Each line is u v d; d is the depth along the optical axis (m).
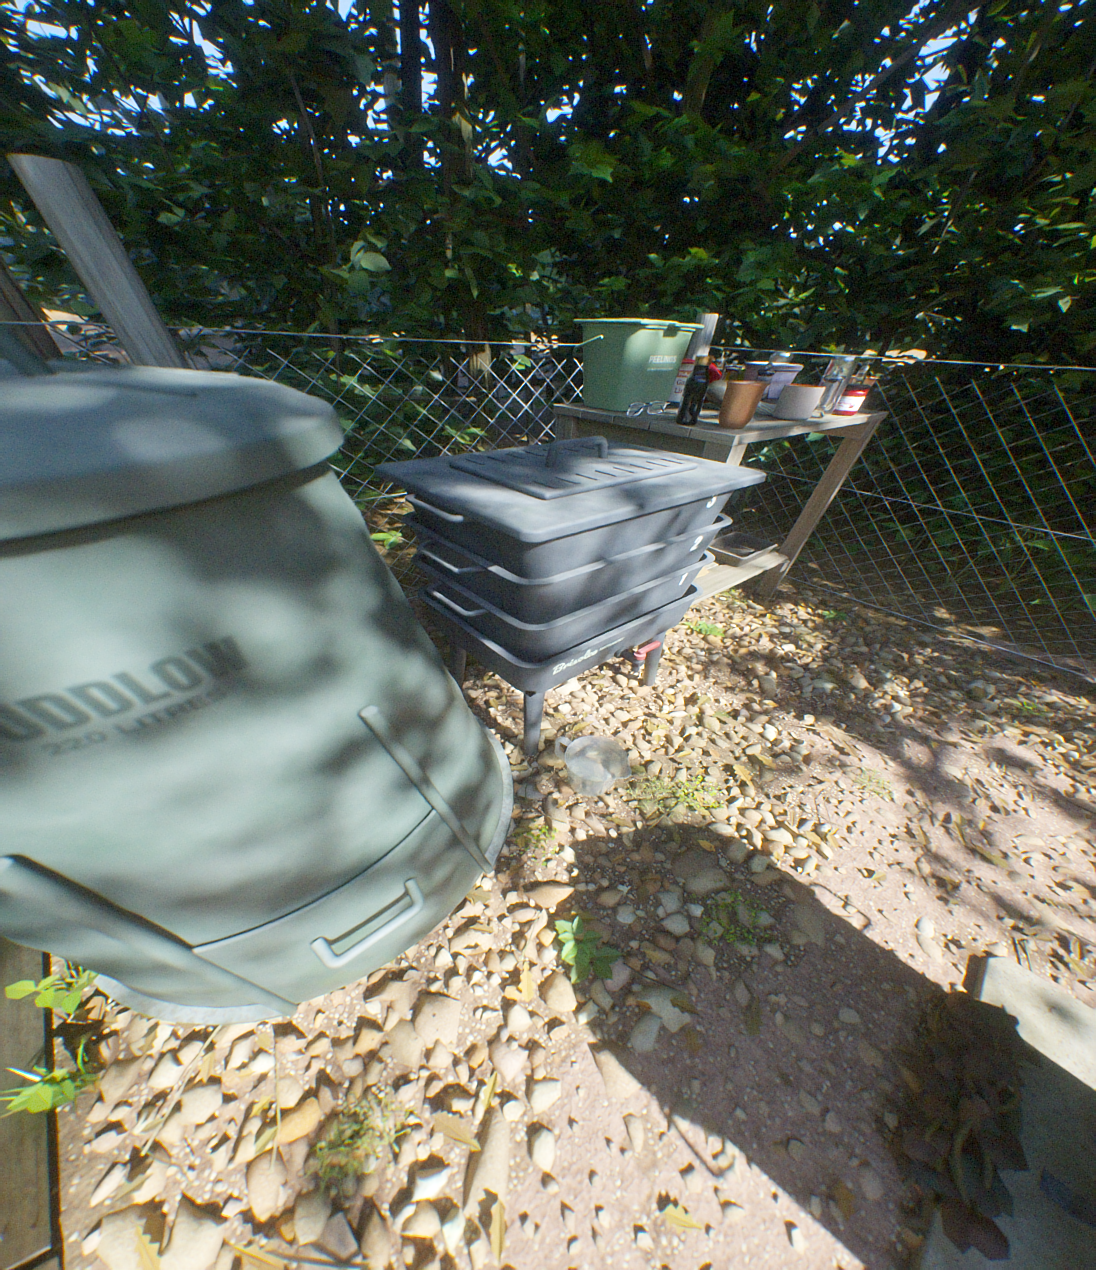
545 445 0.863
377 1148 0.520
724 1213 0.489
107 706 0.268
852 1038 0.619
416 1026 0.613
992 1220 0.463
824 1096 0.570
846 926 0.739
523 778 0.980
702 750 1.058
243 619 0.302
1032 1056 0.582
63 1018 0.611
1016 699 1.256
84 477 0.199
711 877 0.796
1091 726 1.183
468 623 0.853
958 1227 0.460
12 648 0.228
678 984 0.673
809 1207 0.495
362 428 1.460
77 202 0.587
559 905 0.764
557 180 1.507
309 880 0.470
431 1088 0.567
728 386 0.797
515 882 0.793
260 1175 0.499
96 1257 0.458
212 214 1.222
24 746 0.257
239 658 0.311
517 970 0.683
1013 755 1.069
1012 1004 0.648
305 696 0.367
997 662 1.376
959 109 1.038
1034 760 1.058
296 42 0.818
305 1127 0.531
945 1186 0.484
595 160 1.224
